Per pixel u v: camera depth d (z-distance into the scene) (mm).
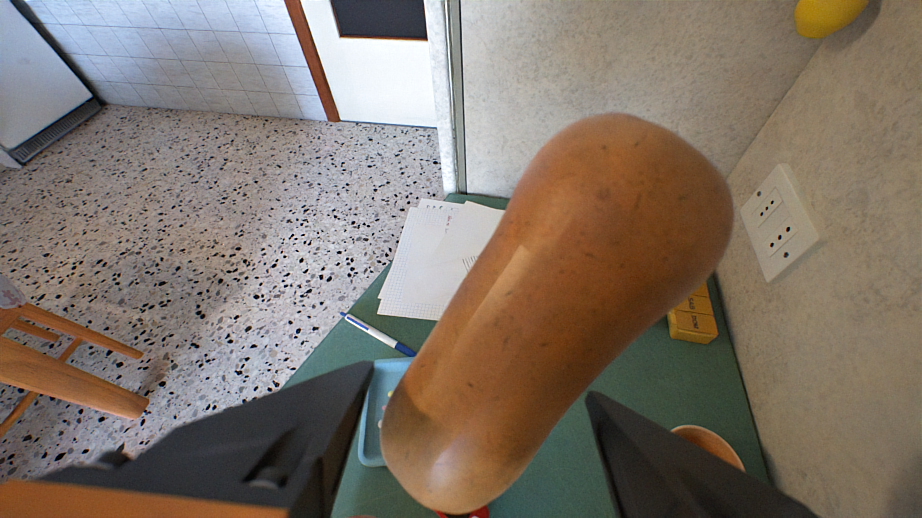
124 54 1945
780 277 388
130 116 2153
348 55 1733
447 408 99
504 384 93
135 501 55
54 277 1432
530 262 91
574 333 89
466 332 99
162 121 2107
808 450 331
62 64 1964
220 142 1957
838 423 306
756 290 428
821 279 341
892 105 295
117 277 1421
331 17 1605
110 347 1115
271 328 1261
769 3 362
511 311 92
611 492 102
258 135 1985
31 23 1901
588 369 94
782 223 389
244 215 1608
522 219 94
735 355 451
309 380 102
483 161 583
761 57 400
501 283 95
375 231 1522
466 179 620
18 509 51
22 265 1476
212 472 64
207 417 79
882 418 272
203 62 1895
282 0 1580
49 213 1660
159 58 1927
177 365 1191
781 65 402
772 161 429
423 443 101
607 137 84
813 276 350
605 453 110
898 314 270
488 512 332
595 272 84
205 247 1501
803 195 372
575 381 95
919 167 269
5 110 1773
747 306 441
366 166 1788
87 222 1616
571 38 419
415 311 497
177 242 1523
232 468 65
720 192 81
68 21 1851
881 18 314
